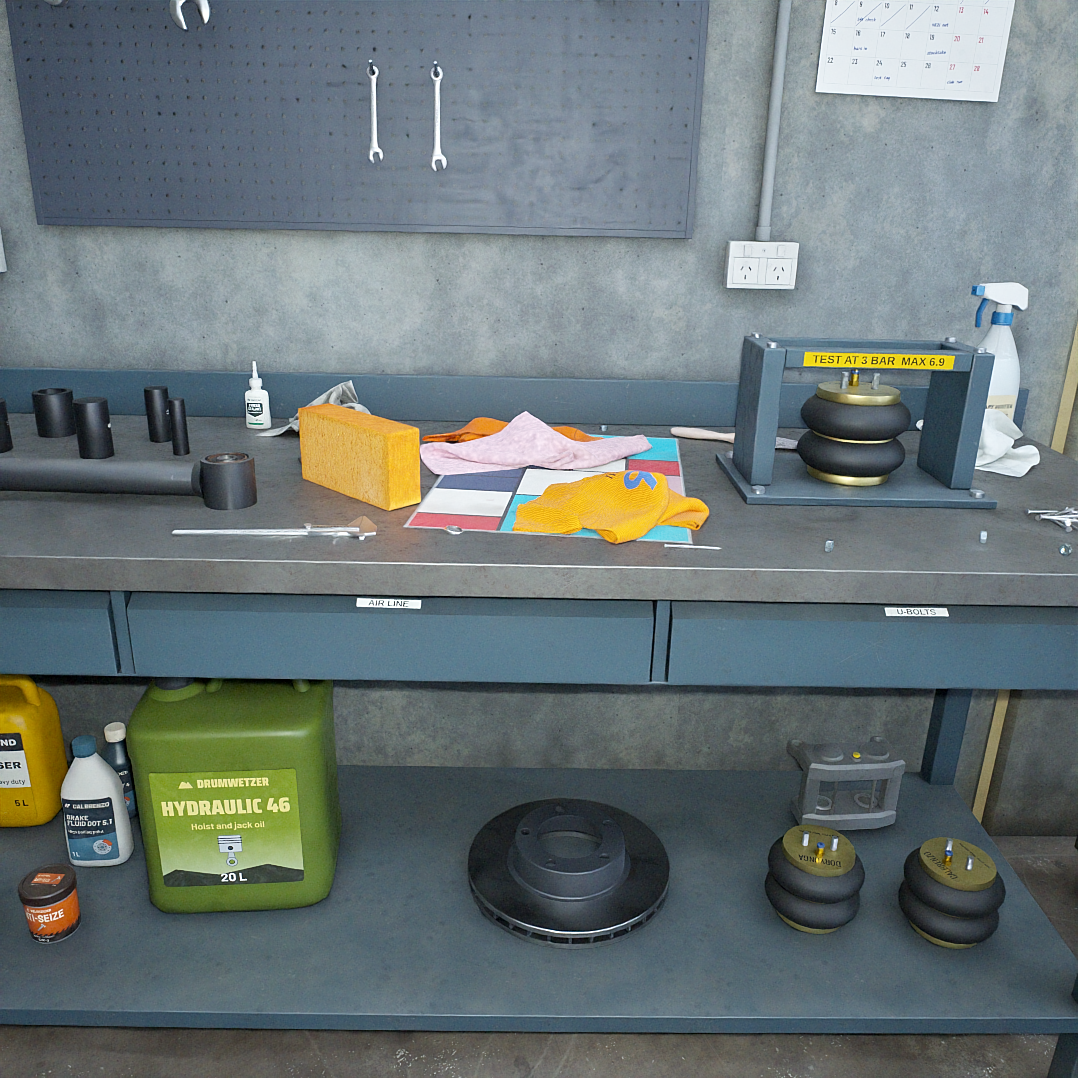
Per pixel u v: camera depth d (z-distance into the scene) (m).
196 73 1.480
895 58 1.498
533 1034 1.515
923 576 1.037
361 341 1.646
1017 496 1.313
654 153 1.528
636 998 1.340
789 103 1.522
